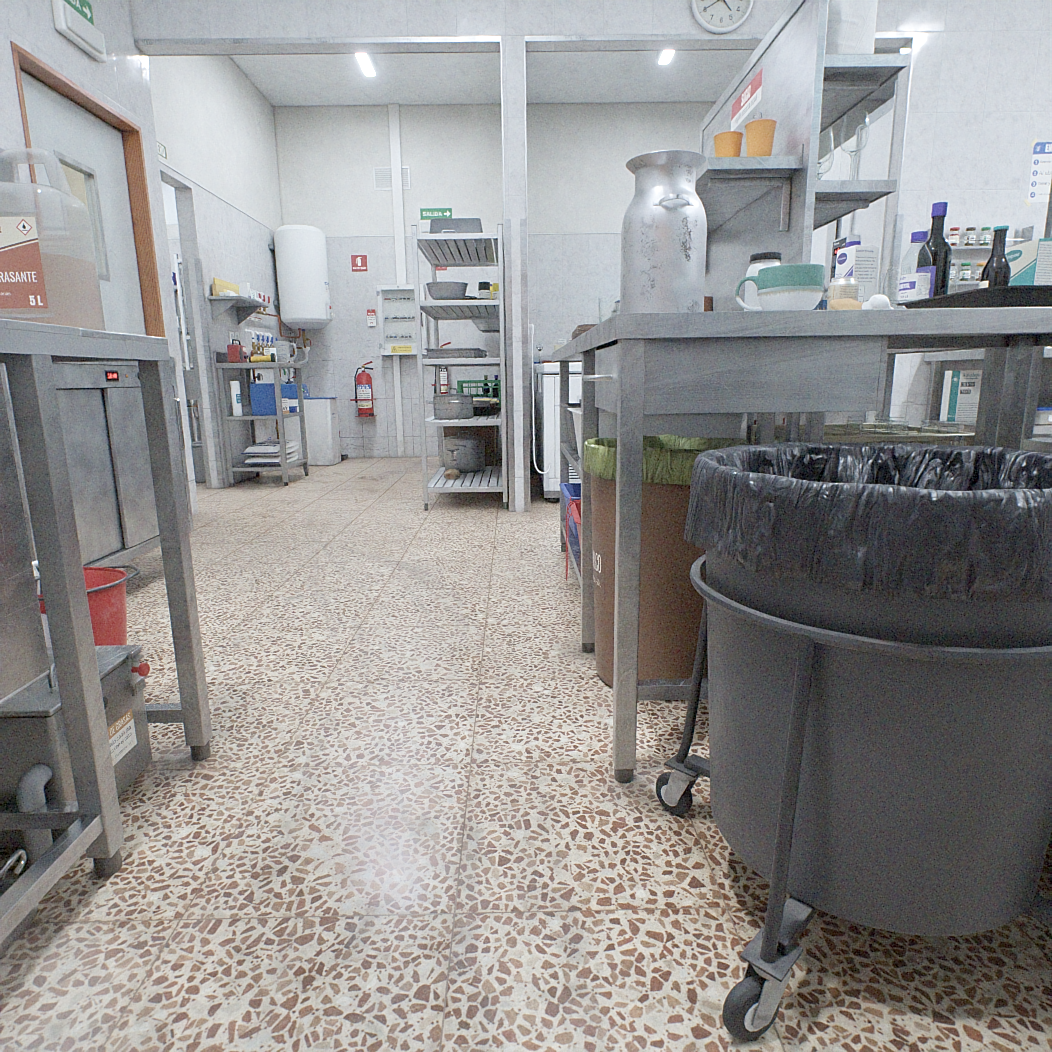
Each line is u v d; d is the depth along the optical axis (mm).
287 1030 830
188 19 3469
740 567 837
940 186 3678
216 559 3037
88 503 2256
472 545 3223
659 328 1136
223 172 5153
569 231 6518
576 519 2202
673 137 6361
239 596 2509
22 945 962
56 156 2986
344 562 2956
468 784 1328
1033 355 1876
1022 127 3624
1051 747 752
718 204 2222
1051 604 692
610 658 1704
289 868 1106
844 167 4689
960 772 737
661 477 1504
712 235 2648
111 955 943
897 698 732
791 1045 803
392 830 1195
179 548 1328
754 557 772
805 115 1803
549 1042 811
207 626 2206
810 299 1184
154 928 988
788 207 1913
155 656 1971
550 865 1104
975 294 1242
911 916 790
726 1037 813
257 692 1733
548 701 1662
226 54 3607
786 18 1900
